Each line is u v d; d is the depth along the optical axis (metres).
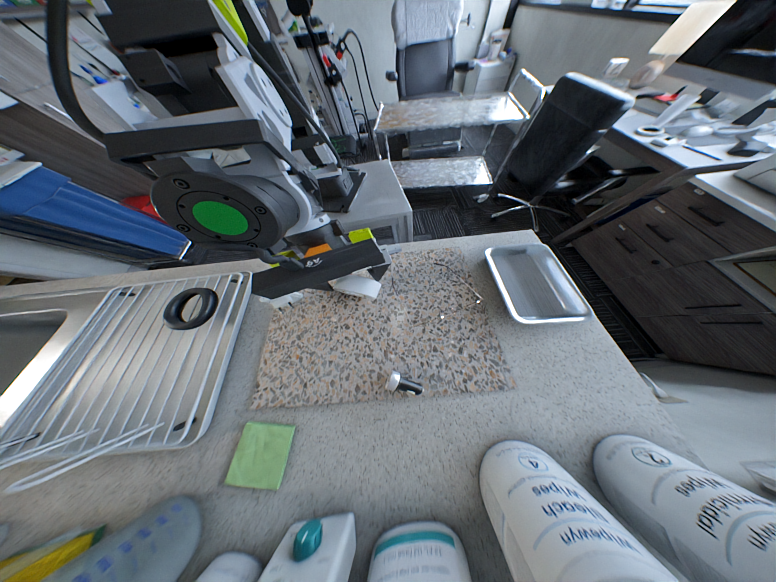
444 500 0.210
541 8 1.680
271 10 1.852
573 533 0.128
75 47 1.407
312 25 1.586
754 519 0.129
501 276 0.351
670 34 0.892
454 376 0.270
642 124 0.877
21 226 0.975
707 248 0.718
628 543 0.124
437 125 1.035
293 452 0.242
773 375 0.661
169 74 0.102
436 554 0.171
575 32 1.458
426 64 1.741
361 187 0.493
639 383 0.251
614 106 0.624
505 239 0.400
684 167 0.700
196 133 0.100
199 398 0.263
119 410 0.282
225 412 0.273
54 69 0.124
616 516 0.194
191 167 0.085
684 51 0.912
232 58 0.111
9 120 0.923
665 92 1.038
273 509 0.217
